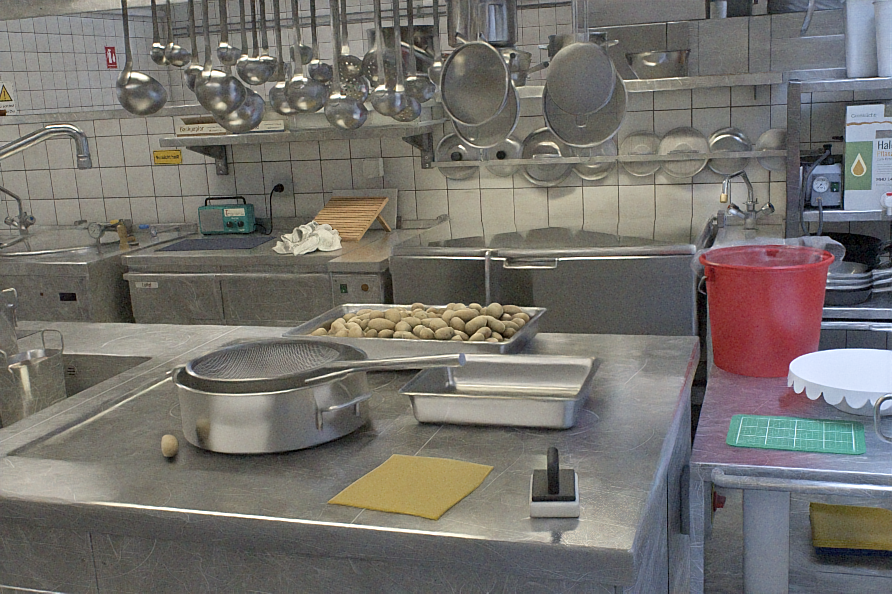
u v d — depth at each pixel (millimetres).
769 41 4079
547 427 1679
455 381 1952
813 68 4051
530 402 1669
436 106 4200
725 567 2040
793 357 2176
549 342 2245
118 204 4974
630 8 7697
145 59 9527
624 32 7751
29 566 1599
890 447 1758
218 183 4772
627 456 1547
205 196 4811
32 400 2214
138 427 1868
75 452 1753
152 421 1898
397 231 4378
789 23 4041
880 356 2040
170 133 4794
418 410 1738
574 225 3779
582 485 1448
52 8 4837
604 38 4110
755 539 1870
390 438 1689
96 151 4945
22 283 4174
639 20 7696
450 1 4171
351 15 9179
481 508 1389
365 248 3957
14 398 2201
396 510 1392
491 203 4371
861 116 3240
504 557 1294
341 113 2171
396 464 1563
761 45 4092
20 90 7967
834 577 1974
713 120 4006
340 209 4378
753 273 2129
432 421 1739
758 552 1871
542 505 1342
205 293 4115
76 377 2412
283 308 4016
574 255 3387
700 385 4075
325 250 3966
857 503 2300
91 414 1940
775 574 1873
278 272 3989
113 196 4972
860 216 3306
